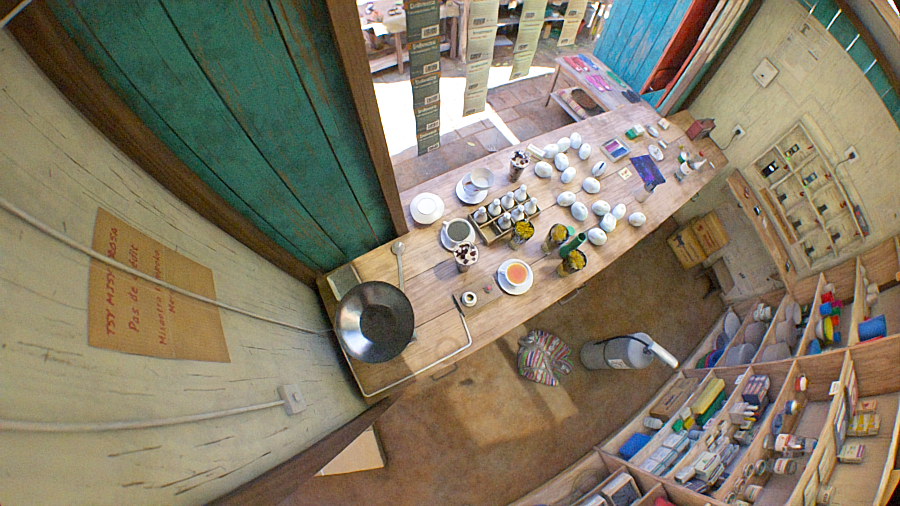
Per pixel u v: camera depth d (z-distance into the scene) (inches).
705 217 67.68
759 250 56.17
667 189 51.24
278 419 18.84
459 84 111.47
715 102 53.78
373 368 38.81
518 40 20.47
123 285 9.43
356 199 39.27
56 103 4.87
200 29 10.45
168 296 13.10
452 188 49.93
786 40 24.15
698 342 71.20
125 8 5.88
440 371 70.90
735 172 55.14
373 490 58.09
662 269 81.12
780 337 39.28
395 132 100.39
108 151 9.75
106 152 9.55
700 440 34.88
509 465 61.12
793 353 37.04
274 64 15.84
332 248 42.62
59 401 3.27
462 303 41.65
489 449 63.00
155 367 9.73
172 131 14.51
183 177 16.60
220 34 11.61
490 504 56.82
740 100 45.74
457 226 44.68
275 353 24.34
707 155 56.49
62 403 3.38
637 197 49.24
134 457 5.60
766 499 16.10
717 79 49.41
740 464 21.87
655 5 55.73
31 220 3.71
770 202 47.96
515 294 42.33
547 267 44.63
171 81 11.70
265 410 17.91
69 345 4.82
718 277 68.38
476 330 41.03
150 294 11.47
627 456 52.70
